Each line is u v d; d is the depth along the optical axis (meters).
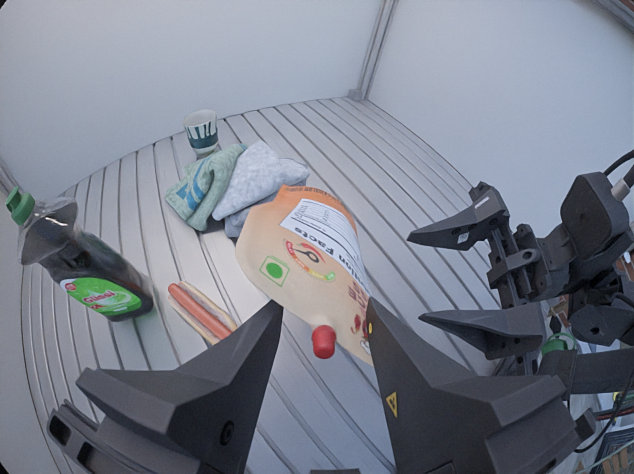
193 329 0.287
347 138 0.618
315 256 0.111
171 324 0.282
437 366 0.053
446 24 0.392
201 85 0.460
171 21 0.270
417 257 0.429
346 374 0.291
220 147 0.510
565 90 0.233
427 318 0.119
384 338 0.077
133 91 0.345
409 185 0.538
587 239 0.075
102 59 0.224
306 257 0.104
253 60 0.485
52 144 0.249
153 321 0.276
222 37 0.381
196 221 0.358
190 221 0.365
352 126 0.654
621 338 0.064
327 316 0.086
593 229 0.068
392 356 0.069
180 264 0.337
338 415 0.255
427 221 0.481
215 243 0.370
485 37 0.332
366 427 0.247
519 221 0.503
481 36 0.339
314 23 0.466
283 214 0.138
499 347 0.117
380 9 0.484
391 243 0.431
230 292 0.330
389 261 0.422
